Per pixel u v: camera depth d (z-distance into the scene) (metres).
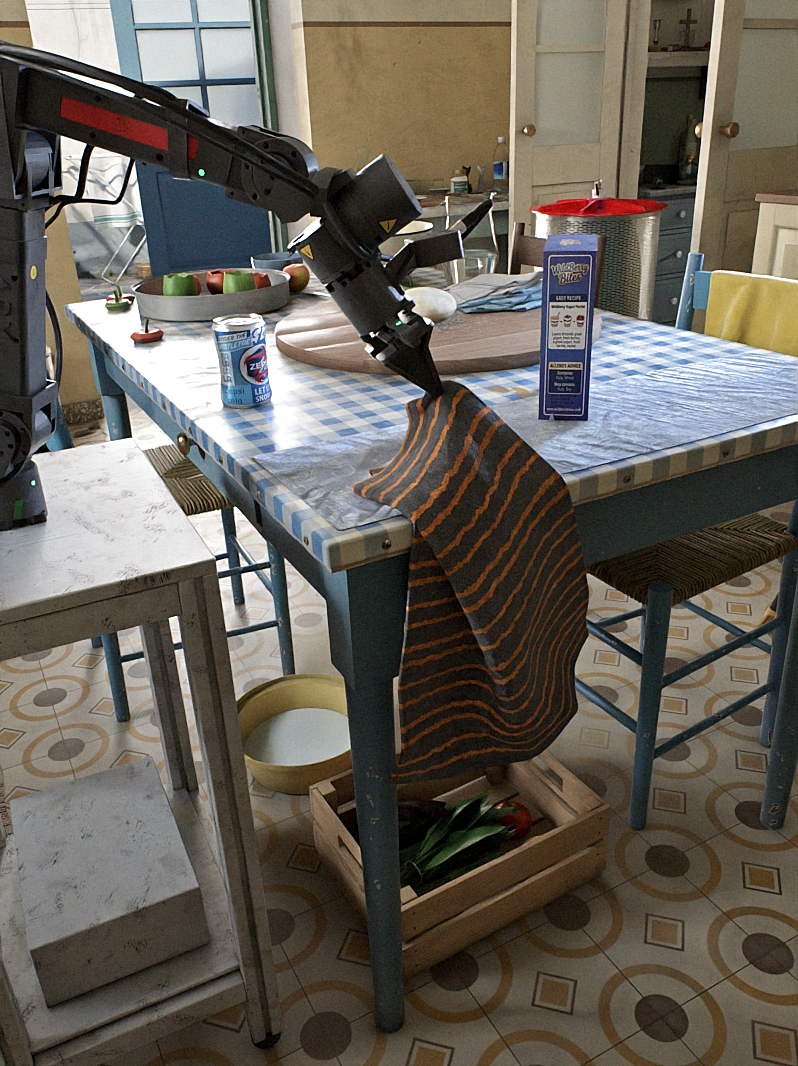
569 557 0.960
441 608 0.898
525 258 2.097
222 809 0.987
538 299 1.600
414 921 1.206
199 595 0.882
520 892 1.308
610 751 1.682
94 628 0.841
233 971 1.118
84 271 7.035
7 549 0.904
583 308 1.024
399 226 0.800
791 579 1.509
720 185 2.653
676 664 1.932
